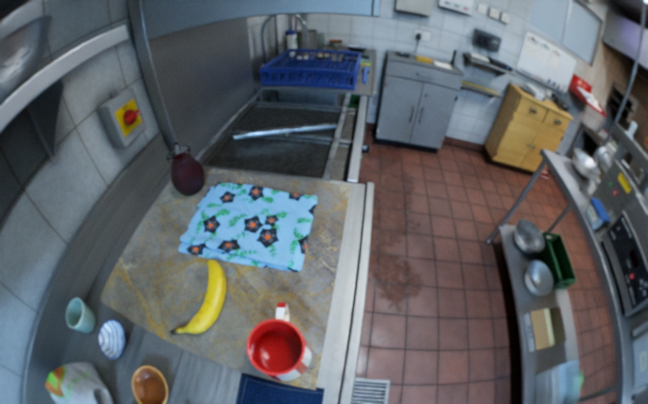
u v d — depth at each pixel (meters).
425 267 1.473
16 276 0.170
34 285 0.223
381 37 1.790
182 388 0.308
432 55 1.807
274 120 1.089
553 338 0.822
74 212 0.366
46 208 0.275
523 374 0.793
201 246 0.504
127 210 0.546
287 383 0.341
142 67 0.477
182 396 0.297
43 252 0.264
